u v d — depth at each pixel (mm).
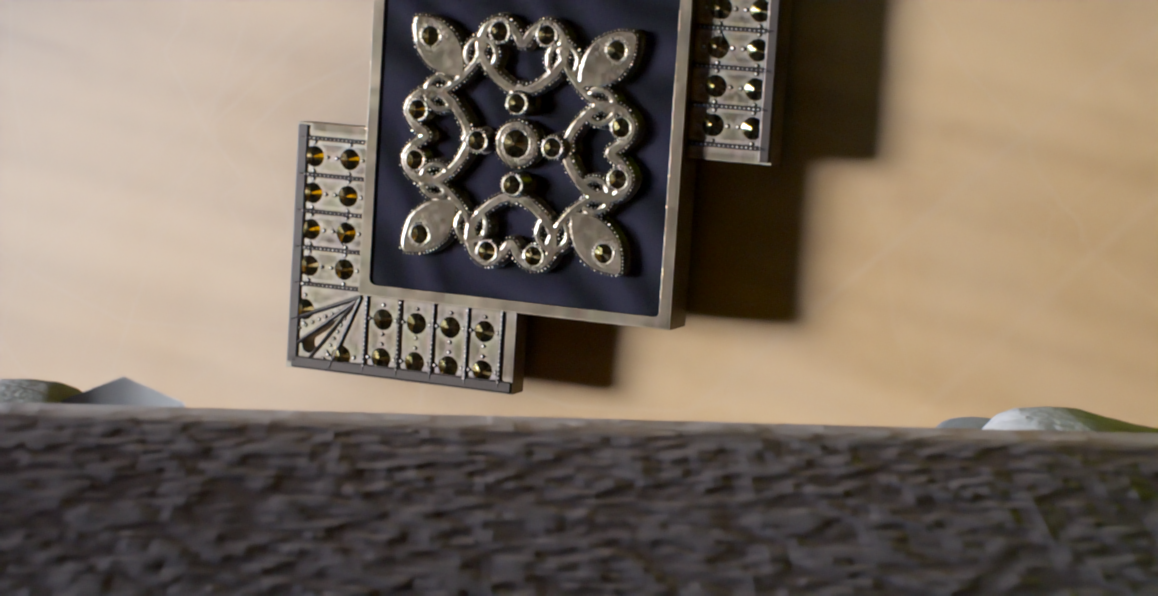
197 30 246
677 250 225
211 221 247
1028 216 221
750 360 230
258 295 246
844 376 228
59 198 252
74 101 251
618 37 223
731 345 231
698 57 223
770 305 229
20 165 253
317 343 244
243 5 244
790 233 228
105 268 251
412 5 231
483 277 231
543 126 228
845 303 227
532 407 238
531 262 228
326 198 236
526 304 229
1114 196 218
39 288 254
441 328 234
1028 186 221
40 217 253
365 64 240
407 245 232
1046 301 221
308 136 236
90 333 252
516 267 230
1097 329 220
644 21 224
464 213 230
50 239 253
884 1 223
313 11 241
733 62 222
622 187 225
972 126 222
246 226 246
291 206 244
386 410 243
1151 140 217
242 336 247
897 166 224
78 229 252
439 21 229
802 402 229
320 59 242
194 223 248
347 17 240
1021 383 222
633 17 224
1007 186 221
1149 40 216
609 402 235
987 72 221
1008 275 222
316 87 242
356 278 236
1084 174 219
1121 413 220
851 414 228
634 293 226
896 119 224
